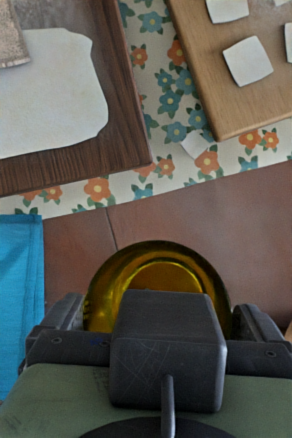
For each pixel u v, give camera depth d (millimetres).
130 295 123
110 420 95
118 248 313
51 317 163
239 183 326
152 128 318
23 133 287
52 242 307
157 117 319
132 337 97
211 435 84
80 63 294
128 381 98
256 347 136
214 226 322
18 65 288
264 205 328
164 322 105
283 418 99
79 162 294
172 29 322
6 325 297
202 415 99
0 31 283
